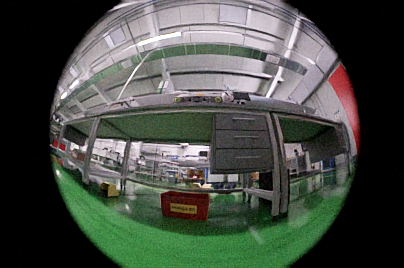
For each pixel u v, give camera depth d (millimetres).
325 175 1248
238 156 639
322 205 313
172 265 151
